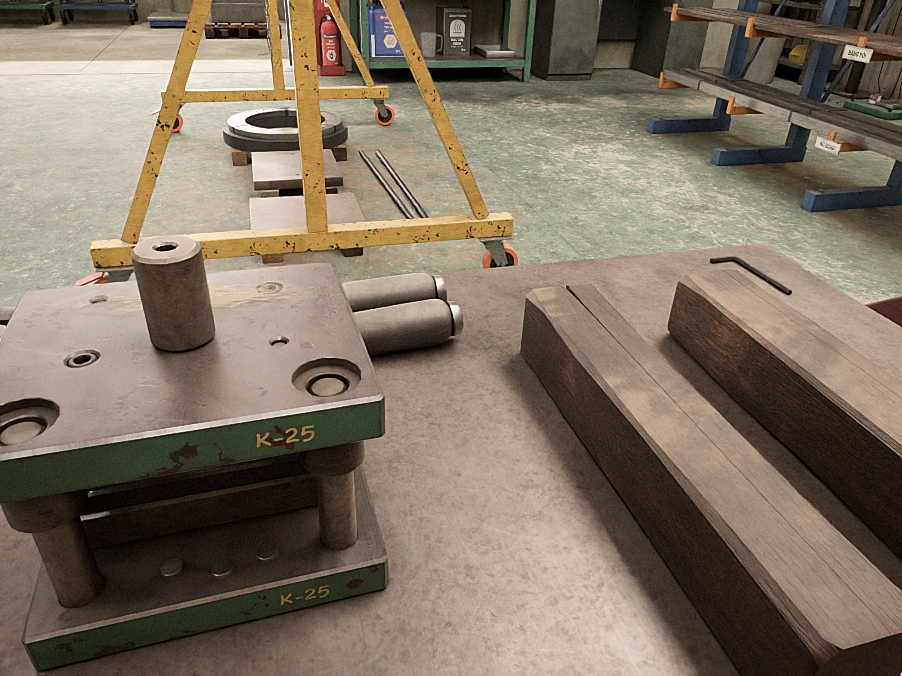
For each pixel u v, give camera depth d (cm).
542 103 464.3
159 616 26.0
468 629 27.8
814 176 337.0
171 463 22.6
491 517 33.2
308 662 26.3
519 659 26.7
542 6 529.7
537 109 447.5
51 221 252.9
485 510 33.6
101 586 26.5
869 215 289.9
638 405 33.3
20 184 286.8
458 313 45.6
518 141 375.4
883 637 22.6
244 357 25.8
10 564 29.8
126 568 27.4
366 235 201.1
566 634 27.8
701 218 279.6
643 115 442.9
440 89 494.2
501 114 431.2
